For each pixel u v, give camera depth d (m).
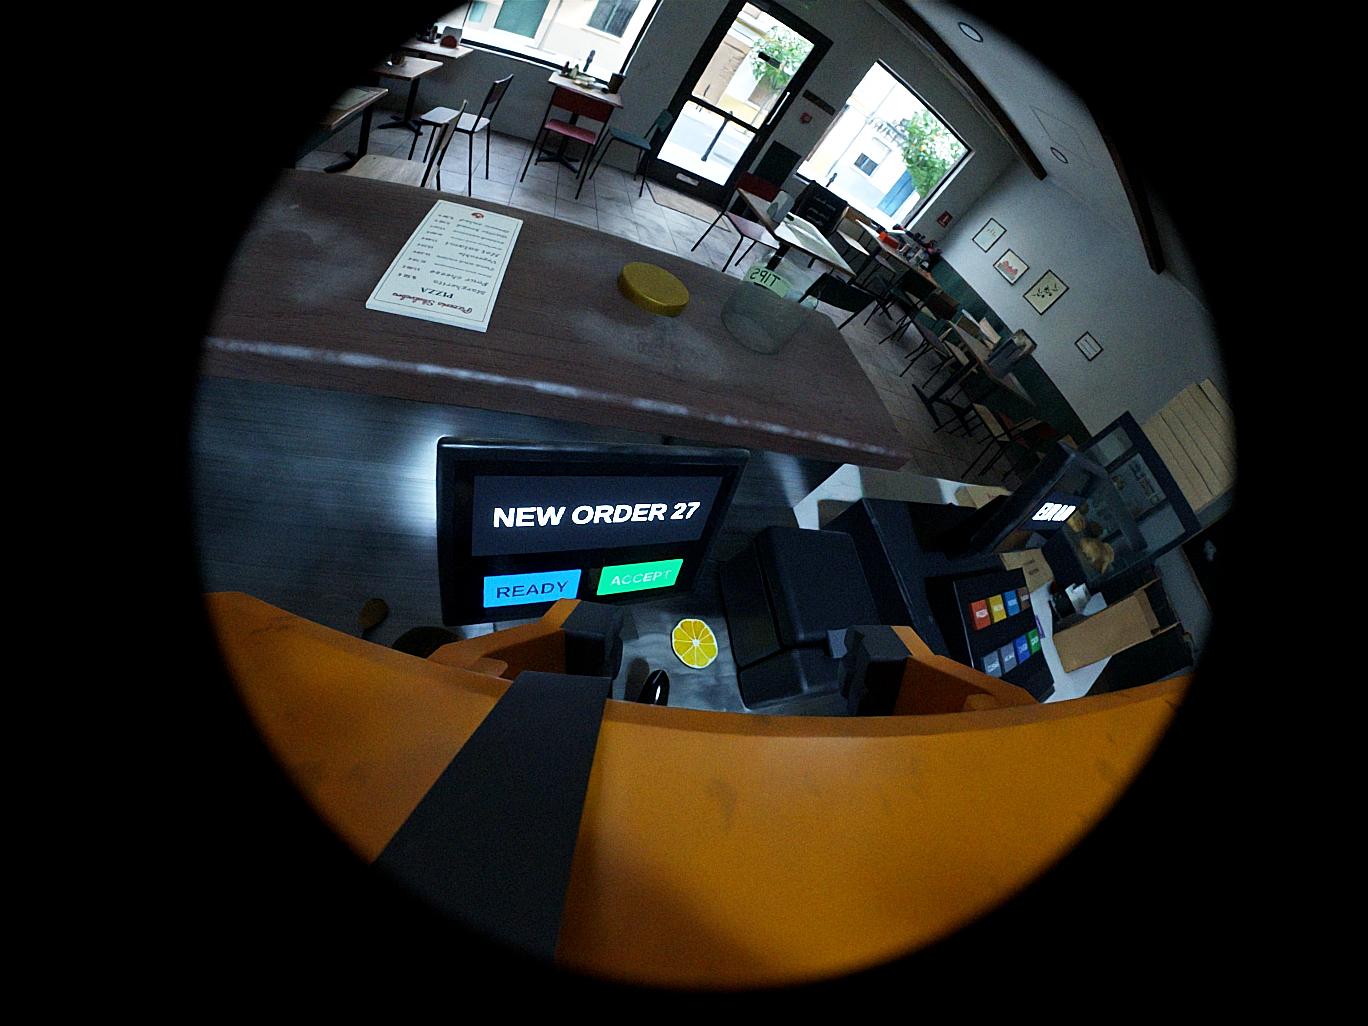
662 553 0.395
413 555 0.391
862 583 0.511
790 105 3.720
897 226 4.797
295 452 0.346
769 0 2.733
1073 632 0.913
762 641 0.465
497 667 0.062
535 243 0.424
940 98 3.724
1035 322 4.400
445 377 0.283
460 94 2.870
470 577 0.303
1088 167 2.795
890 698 0.081
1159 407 3.154
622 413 0.363
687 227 3.734
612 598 0.395
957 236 5.325
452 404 0.305
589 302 0.407
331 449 0.361
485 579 0.310
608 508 0.335
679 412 0.382
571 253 0.445
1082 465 0.477
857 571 0.519
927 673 0.075
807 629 0.429
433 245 0.338
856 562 0.528
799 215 4.386
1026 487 0.494
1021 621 0.638
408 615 0.356
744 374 0.465
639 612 0.486
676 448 0.344
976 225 5.052
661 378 0.391
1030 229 4.372
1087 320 3.834
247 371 0.212
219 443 0.296
